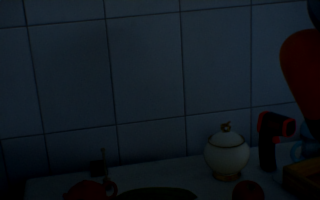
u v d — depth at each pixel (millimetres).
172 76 1303
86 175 1222
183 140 1372
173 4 1239
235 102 1363
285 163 1215
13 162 1298
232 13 1276
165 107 1329
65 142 1307
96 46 1237
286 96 1387
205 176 1178
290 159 1234
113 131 1323
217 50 1302
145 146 1356
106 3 1206
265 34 1313
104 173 1216
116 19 1224
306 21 1323
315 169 1128
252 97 1368
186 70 1304
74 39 1221
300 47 747
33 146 1294
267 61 1340
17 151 1290
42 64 1226
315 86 748
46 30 1201
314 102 770
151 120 1335
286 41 785
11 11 1170
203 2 1251
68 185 1179
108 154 1343
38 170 1319
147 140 1351
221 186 1127
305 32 763
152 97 1312
